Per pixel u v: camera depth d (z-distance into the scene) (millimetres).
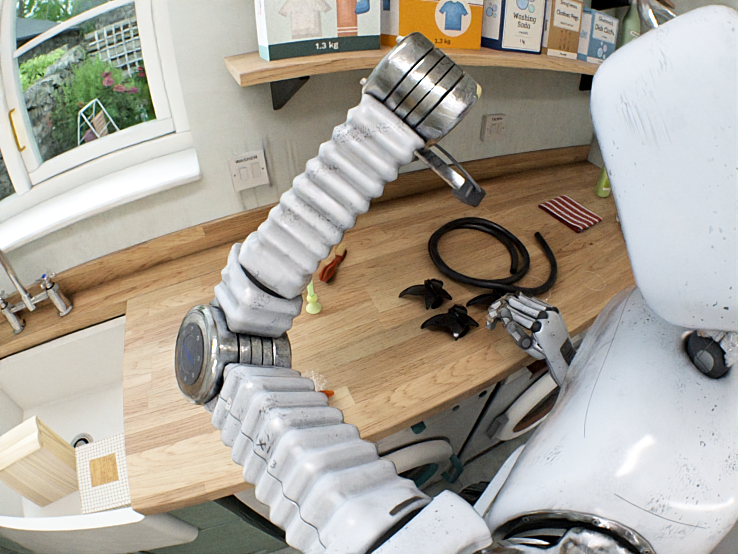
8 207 650
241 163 764
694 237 89
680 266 98
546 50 690
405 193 1033
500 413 979
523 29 611
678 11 636
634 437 138
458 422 806
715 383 137
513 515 178
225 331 283
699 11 56
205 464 466
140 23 604
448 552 143
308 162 248
